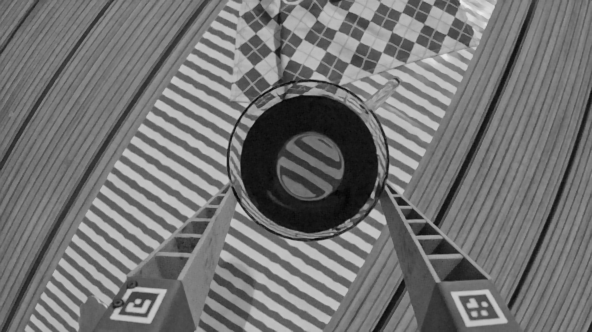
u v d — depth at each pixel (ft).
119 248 1.067
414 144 1.104
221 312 1.026
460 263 0.344
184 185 1.099
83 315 0.944
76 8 1.238
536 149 1.094
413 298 0.365
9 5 1.261
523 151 1.094
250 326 1.016
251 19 1.195
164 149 1.122
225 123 1.132
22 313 1.033
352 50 1.161
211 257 0.410
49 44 1.213
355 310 1.020
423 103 1.128
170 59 1.183
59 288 1.046
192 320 0.333
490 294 0.280
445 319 0.272
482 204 1.067
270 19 1.177
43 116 1.159
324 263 1.045
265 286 1.039
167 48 1.197
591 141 1.094
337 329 1.011
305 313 1.018
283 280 1.033
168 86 1.162
